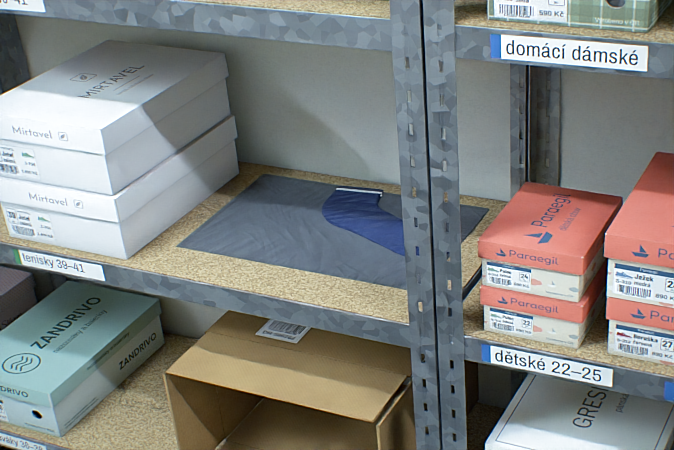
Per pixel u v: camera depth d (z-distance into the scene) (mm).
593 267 1473
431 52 1315
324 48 1853
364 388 1745
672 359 1422
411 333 1553
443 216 1429
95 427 2104
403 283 1640
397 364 1795
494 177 1843
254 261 1724
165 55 1890
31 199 1764
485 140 1814
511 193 1837
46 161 1717
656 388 1429
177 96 1785
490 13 1282
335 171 1974
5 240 1832
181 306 2323
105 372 2168
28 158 1730
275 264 1710
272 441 2029
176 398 1869
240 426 2072
